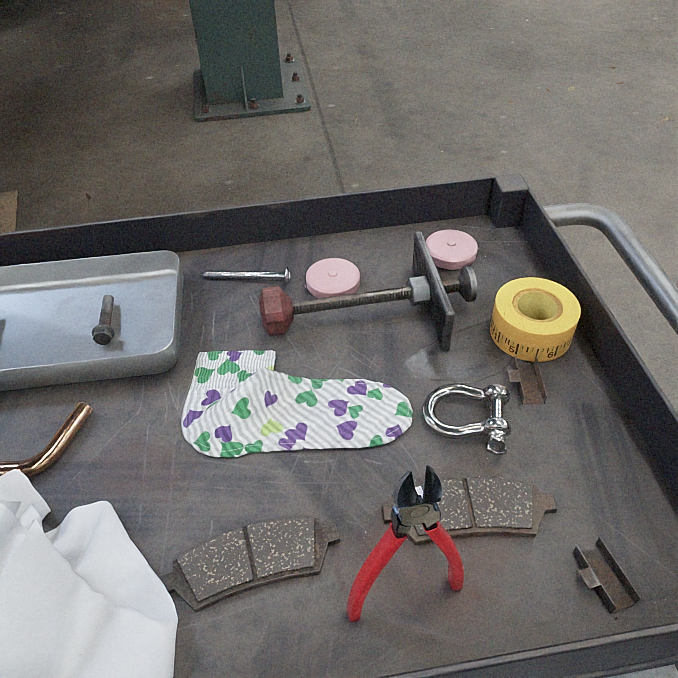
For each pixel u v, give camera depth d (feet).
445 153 7.496
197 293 1.980
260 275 1.986
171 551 1.409
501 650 1.251
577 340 1.803
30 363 1.769
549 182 7.032
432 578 1.351
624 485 1.488
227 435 1.567
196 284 2.009
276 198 6.968
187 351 1.815
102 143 7.871
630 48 9.298
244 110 8.215
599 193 6.865
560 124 7.877
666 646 1.187
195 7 7.478
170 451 1.587
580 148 7.489
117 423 1.650
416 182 7.103
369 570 1.147
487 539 1.407
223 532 1.436
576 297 1.825
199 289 1.993
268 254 2.100
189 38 9.986
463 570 1.260
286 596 1.334
